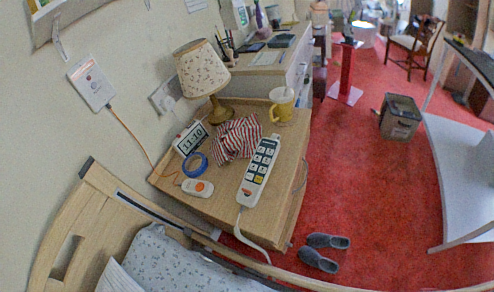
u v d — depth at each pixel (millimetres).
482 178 428
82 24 224
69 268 198
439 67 635
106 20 282
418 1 1392
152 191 571
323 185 1109
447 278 363
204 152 572
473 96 867
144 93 478
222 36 761
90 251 263
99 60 312
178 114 634
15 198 125
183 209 741
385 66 1847
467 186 490
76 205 240
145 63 451
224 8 664
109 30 304
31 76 145
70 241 269
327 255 820
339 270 741
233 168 500
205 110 721
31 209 168
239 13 698
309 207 1041
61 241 190
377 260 693
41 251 134
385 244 731
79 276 214
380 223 822
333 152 1250
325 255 823
